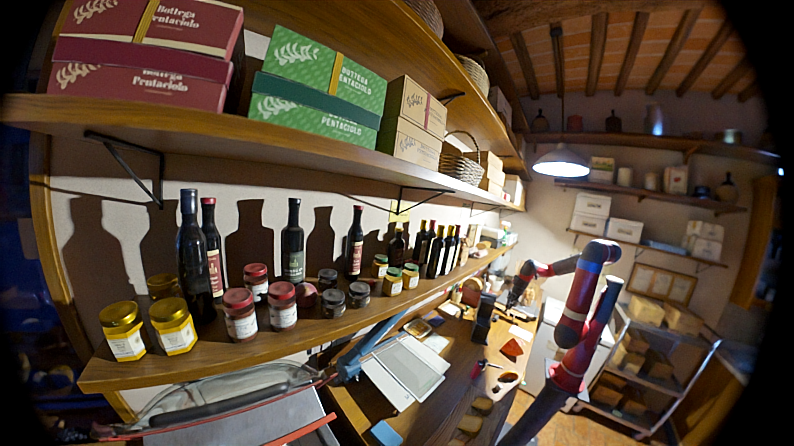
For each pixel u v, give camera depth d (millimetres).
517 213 1859
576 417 775
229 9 137
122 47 74
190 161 309
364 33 343
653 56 465
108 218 197
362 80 308
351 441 463
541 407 596
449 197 1070
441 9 532
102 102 66
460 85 504
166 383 142
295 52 219
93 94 69
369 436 394
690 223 549
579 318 500
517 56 1111
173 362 166
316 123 273
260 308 367
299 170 495
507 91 991
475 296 1254
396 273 522
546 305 1328
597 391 781
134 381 109
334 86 276
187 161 304
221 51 152
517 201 1368
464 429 398
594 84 996
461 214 1220
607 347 757
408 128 408
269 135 192
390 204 758
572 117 1228
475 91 516
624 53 608
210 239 309
